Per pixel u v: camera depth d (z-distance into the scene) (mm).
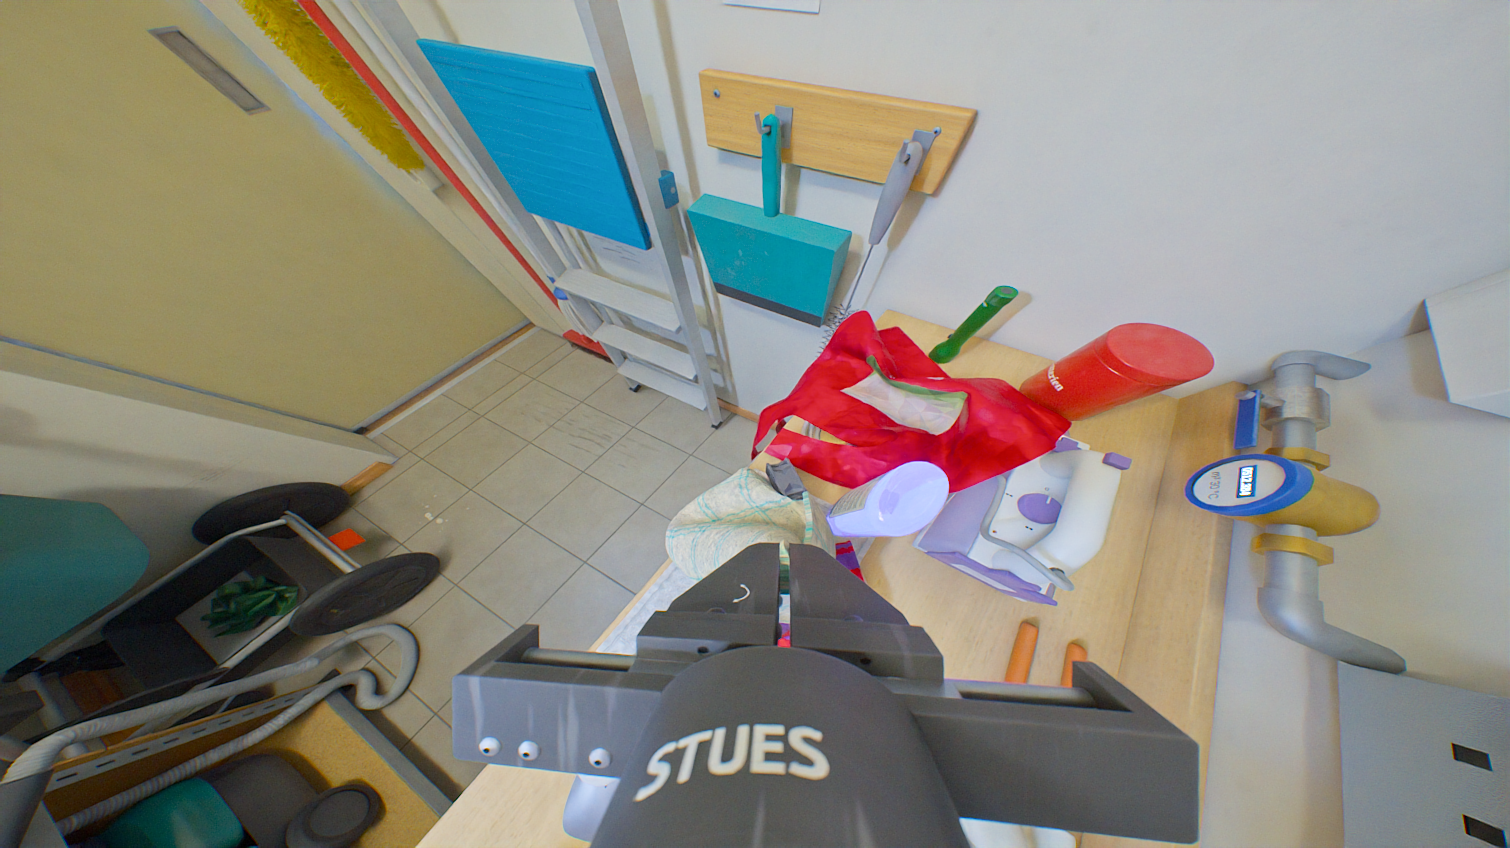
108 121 708
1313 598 227
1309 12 211
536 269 1128
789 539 179
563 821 266
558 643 1043
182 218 836
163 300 884
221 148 821
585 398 1509
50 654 852
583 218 603
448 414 1477
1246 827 218
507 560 1168
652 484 1299
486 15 453
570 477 1319
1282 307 340
